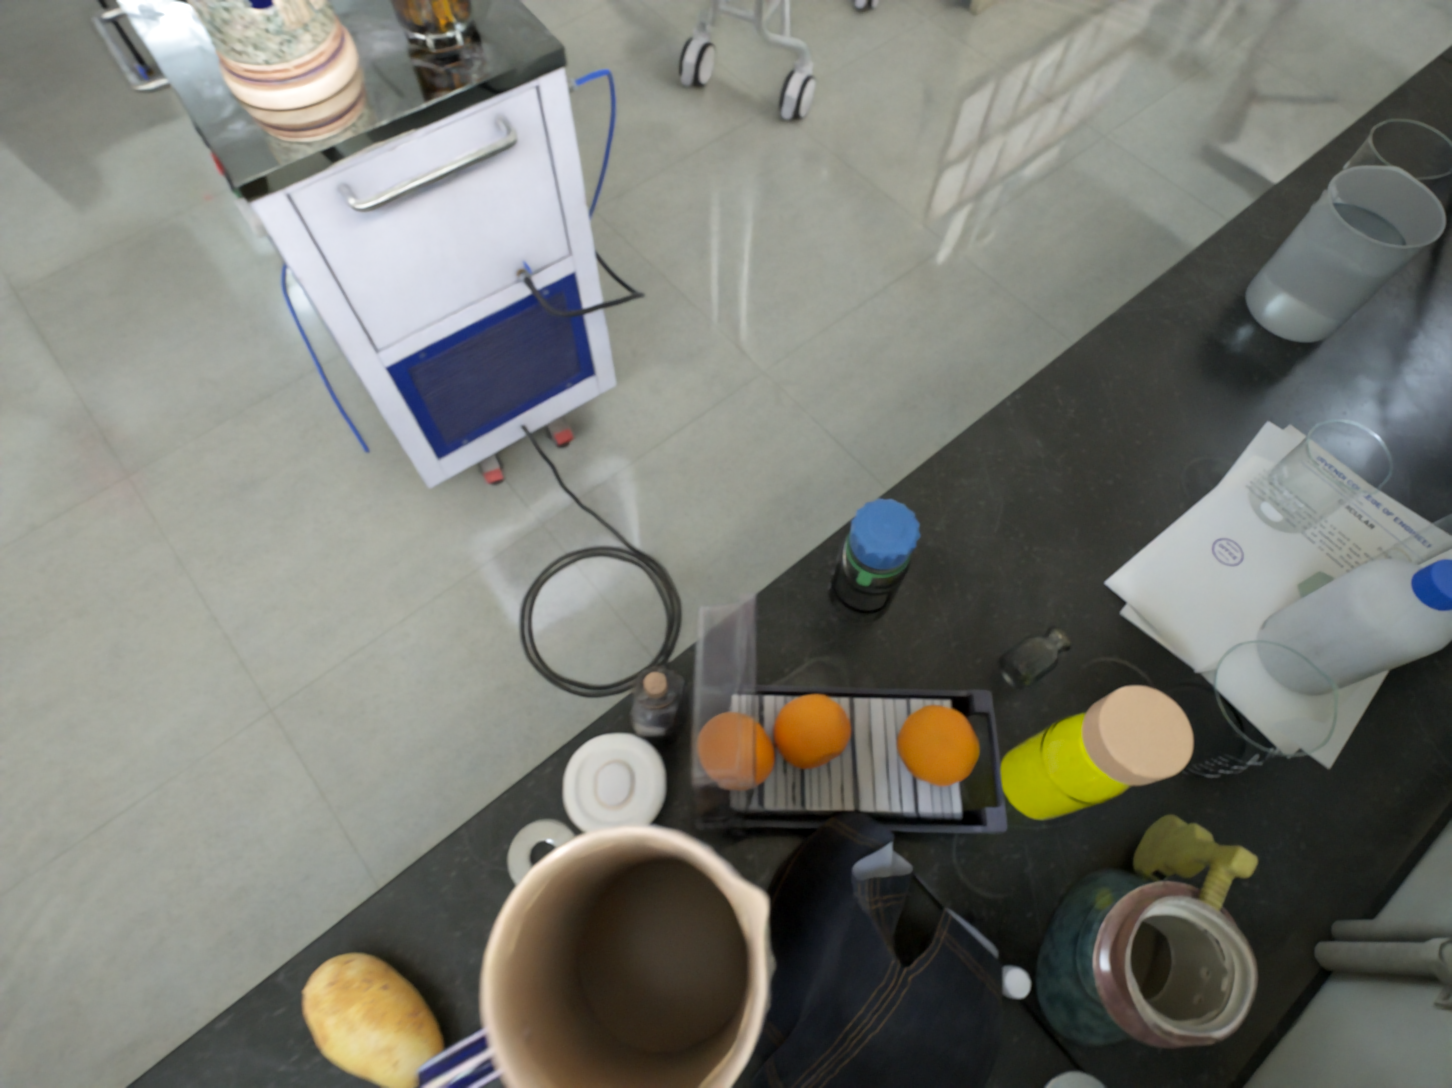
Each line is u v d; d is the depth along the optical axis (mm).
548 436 1726
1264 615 768
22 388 1825
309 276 1078
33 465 1741
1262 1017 630
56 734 1499
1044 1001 618
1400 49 2335
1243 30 2370
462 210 1144
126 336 1887
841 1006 585
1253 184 2104
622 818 640
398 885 670
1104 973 541
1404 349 905
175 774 1469
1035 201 2076
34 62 2295
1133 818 692
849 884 619
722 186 2096
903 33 2360
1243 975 523
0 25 2363
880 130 2187
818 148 2157
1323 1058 574
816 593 780
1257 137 2178
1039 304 1933
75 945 1351
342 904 1378
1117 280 1965
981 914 661
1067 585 783
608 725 726
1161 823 659
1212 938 543
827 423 1789
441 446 1503
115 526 1680
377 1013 585
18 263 1980
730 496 1712
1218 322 920
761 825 651
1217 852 552
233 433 1776
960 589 782
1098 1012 582
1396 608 618
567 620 1594
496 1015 314
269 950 1348
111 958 1343
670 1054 577
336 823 1433
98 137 2167
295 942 1353
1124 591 778
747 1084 611
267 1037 624
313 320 1908
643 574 1636
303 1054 619
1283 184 1013
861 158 2141
